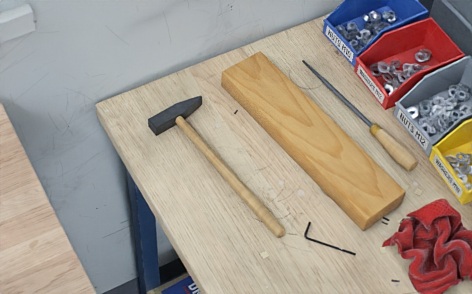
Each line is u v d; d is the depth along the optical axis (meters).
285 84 1.421
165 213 1.294
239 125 1.409
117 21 1.318
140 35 1.372
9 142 1.237
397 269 1.255
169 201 1.308
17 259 1.116
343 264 1.255
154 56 1.432
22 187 1.189
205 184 1.332
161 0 1.336
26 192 1.184
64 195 1.595
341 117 1.433
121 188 1.684
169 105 1.428
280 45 1.530
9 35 1.182
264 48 1.523
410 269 1.226
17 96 1.320
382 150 1.394
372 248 1.275
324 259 1.259
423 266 1.246
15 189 1.186
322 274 1.243
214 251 1.258
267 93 1.407
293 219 1.300
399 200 1.306
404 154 1.354
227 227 1.285
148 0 1.320
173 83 1.459
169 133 1.391
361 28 1.565
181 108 1.393
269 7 1.500
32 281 1.097
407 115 1.395
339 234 1.288
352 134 1.411
